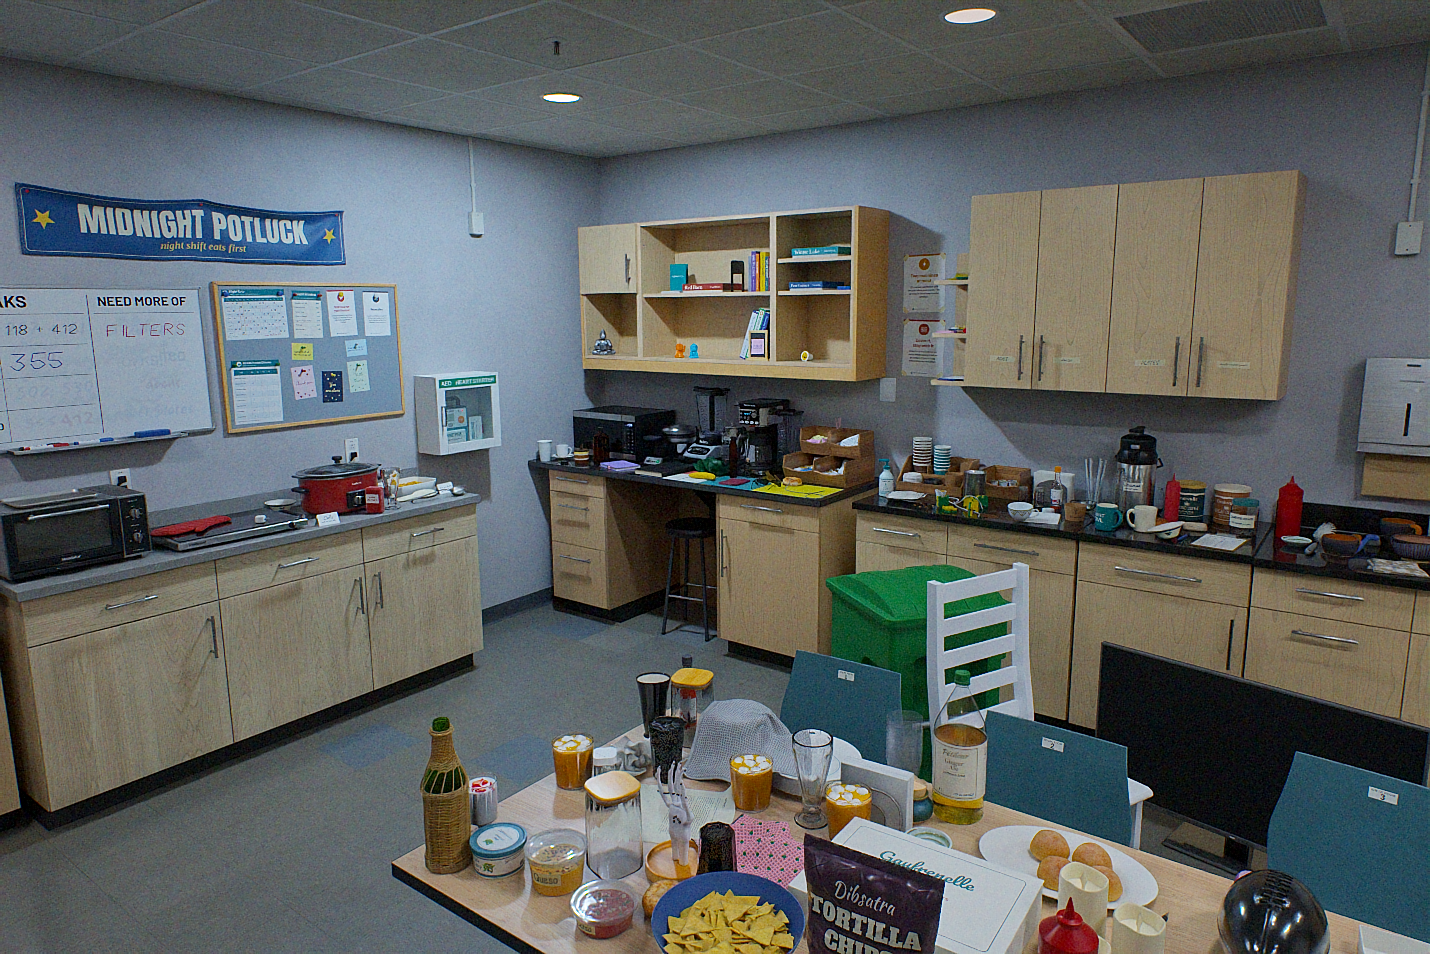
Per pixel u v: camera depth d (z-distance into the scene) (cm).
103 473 366.2
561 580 544.1
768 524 448.0
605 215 569.2
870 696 258.5
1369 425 342.6
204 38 309.3
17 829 327.3
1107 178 395.1
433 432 472.5
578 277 562.3
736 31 306.1
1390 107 335.2
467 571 453.0
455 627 450.4
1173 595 348.1
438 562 438.6
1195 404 387.2
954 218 437.6
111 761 332.6
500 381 521.7
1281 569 320.4
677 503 563.8
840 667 264.4
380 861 305.9
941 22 298.7
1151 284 360.3
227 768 368.8
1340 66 342.2
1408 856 193.6
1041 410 426.0
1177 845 308.1
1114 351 372.0
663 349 539.6
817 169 477.3
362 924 274.8
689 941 149.0
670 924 153.4
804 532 436.1
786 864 174.9
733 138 503.3
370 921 276.1
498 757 375.3
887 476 431.2
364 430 456.2
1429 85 326.9
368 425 457.7
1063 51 335.3
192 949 265.0
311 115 419.6
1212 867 298.4
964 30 307.8
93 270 356.8
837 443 475.5
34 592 306.9
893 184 453.5
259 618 371.2
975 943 145.5
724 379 532.5
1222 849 305.6
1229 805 301.9
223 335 396.8
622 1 275.0
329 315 434.5
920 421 462.9
